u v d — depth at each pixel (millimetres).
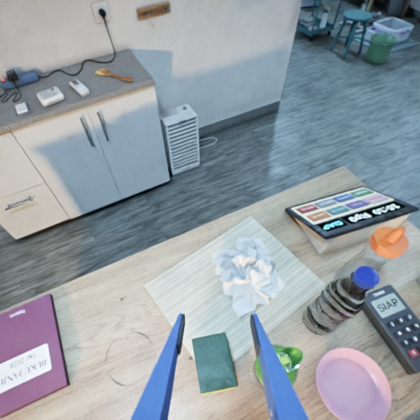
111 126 1482
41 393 511
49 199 1667
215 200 1949
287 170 2062
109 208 1984
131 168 1758
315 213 649
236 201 1930
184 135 1868
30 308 609
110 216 1941
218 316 579
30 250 1832
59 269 1732
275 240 671
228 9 1663
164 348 157
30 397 509
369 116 2357
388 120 2309
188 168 2125
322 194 744
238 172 2087
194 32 1683
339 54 3011
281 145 2224
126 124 1511
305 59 2998
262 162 2129
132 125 1531
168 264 660
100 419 493
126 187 1862
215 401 496
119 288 635
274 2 1744
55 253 1802
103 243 1817
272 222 705
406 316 521
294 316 569
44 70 1504
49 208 1718
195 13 1604
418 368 474
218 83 2024
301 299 585
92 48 1522
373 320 540
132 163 1731
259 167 2101
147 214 1925
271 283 598
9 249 1850
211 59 1861
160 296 613
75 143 1467
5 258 1811
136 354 552
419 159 2029
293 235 679
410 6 3464
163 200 1986
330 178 775
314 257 641
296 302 582
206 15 1638
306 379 504
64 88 1389
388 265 615
